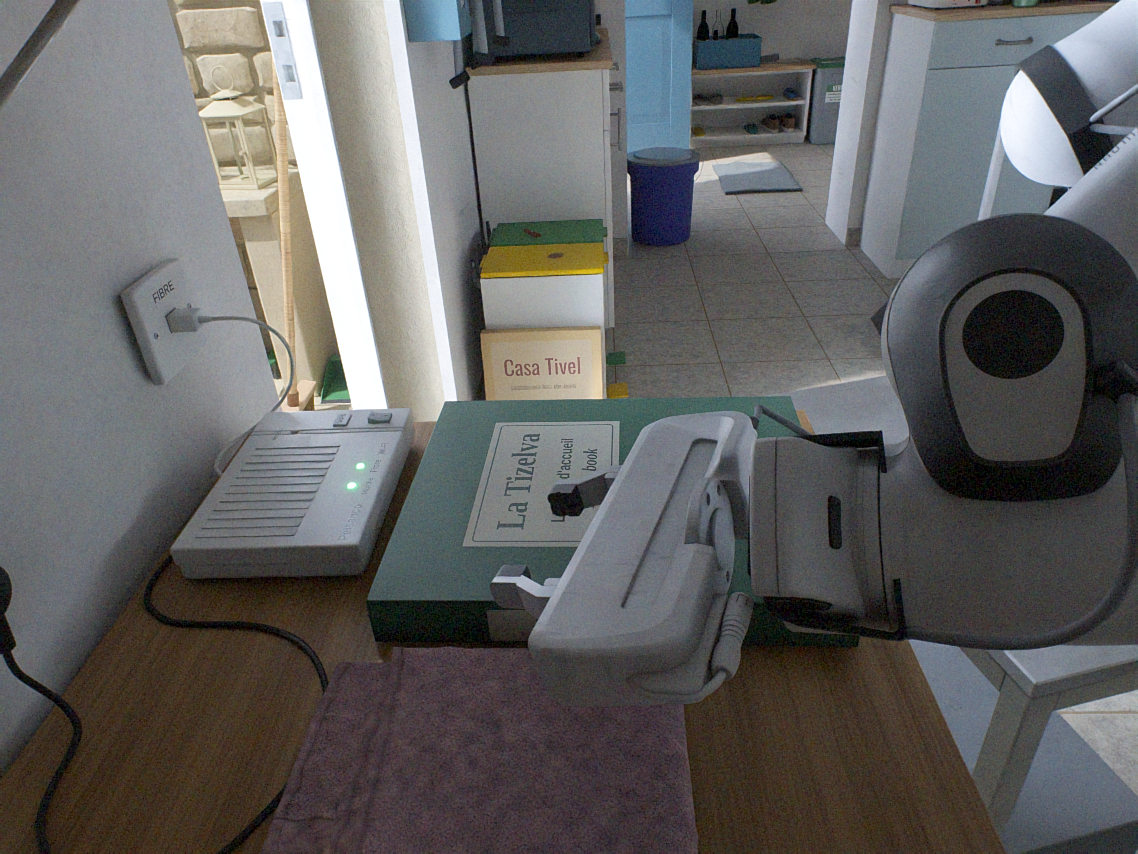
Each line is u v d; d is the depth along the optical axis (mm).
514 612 512
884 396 891
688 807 406
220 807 437
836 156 3441
